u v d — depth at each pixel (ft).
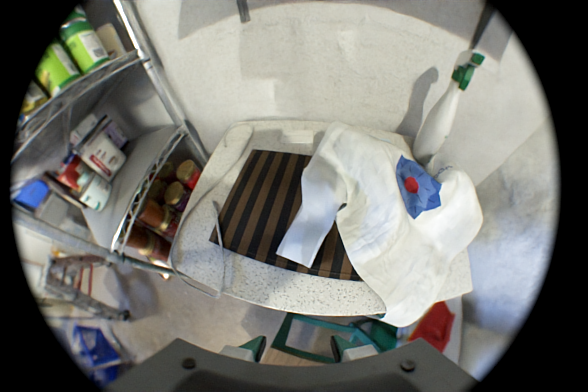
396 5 0.302
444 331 0.653
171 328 1.869
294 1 0.454
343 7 0.432
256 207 0.805
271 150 1.046
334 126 0.702
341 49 0.697
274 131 1.167
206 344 1.758
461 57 0.250
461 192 0.411
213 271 0.634
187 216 0.828
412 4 0.250
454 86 0.377
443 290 0.373
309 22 0.574
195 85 1.068
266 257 0.654
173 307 2.220
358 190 0.690
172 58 0.783
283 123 1.218
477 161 0.874
